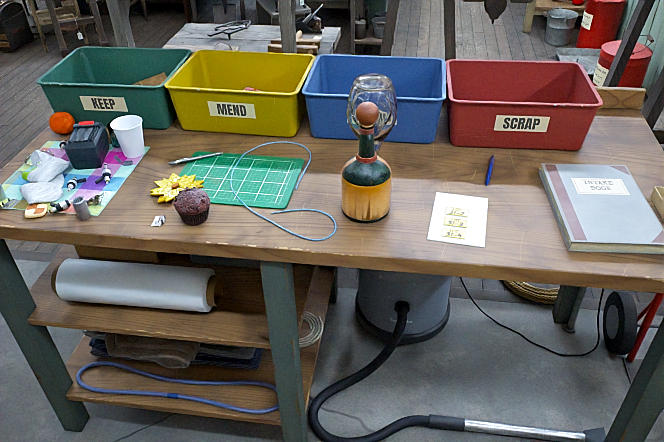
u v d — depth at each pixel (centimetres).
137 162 151.4
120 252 171.1
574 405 189.5
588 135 156.8
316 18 242.4
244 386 176.4
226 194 138.4
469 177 142.2
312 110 152.9
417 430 183.8
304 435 172.2
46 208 135.0
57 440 184.2
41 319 154.7
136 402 172.9
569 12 431.4
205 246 125.6
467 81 166.9
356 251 121.4
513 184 139.4
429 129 151.6
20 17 452.3
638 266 115.7
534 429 179.0
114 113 163.2
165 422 188.3
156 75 180.9
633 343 193.0
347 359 206.6
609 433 154.3
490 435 181.8
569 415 186.7
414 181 141.4
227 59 174.9
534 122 145.8
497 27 464.4
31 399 196.6
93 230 129.3
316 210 132.5
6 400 196.5
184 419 189.0
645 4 220.6
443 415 187.8
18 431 187.1
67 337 218.0
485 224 127.2
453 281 236.6
